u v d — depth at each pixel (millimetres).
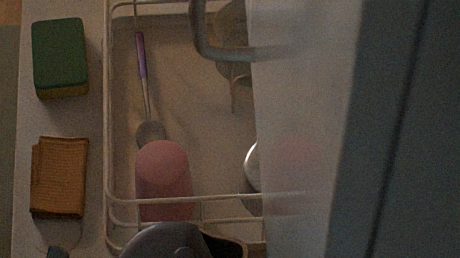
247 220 1405
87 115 1560
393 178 428
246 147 1528
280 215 689
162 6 1660
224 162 1515
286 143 626
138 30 1630
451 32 357
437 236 467
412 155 415
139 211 1375
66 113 1562
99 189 1499
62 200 1475
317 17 460
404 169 423
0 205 2480
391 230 461
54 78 1553
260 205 1448
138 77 1587
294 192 593
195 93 1573
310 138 507
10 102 2622
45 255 1448
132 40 1621
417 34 369
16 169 1515
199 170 1509
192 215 1474
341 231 462
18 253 1449
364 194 439
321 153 469
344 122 400
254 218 1405
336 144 421
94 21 1645
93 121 1555
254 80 872
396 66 373
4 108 2614
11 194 2495
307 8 494
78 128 1549
